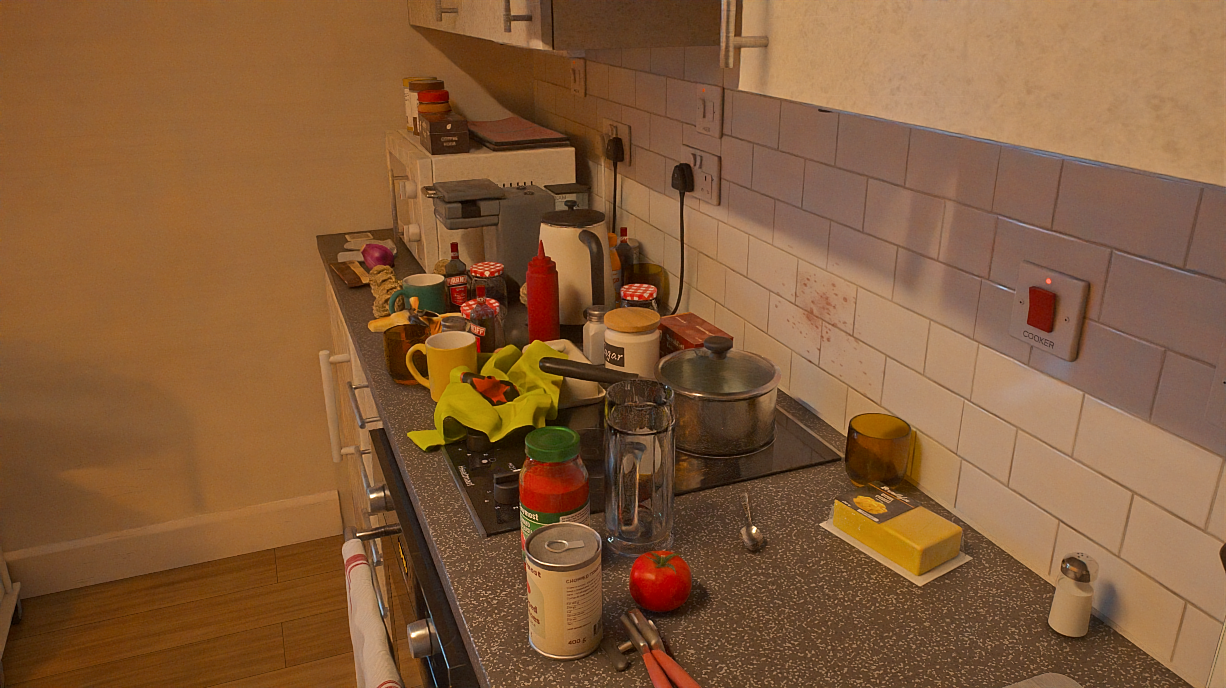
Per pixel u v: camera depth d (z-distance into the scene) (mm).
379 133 2411
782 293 1455
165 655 2246
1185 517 848
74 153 2172
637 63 1851
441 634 1008
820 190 1318
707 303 1708
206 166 2286
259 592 2477
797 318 1424
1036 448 1005
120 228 2262
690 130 1674
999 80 560
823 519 1133
